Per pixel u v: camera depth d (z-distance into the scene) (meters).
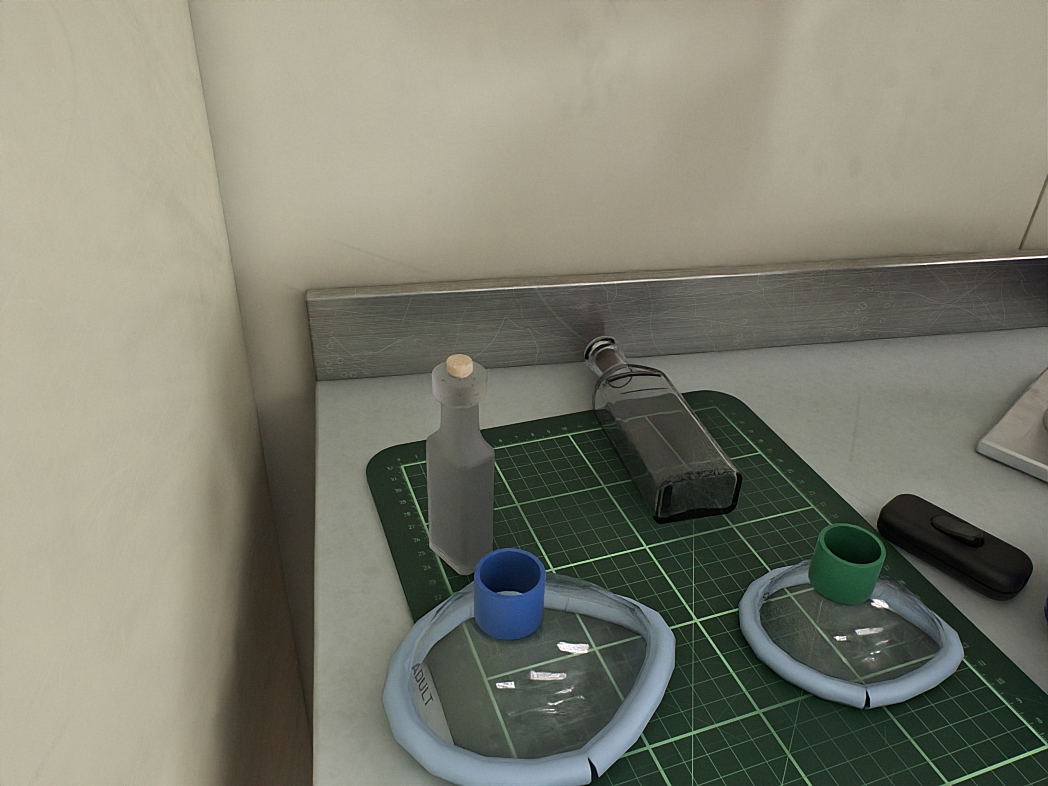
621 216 0.540
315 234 0.505
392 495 0.444
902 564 0.416
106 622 0.220
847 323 0.601
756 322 0.585
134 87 0.297
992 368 0.588
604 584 0.396
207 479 0.370
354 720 0.334
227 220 0.490
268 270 0.511
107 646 0.219
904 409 0.539
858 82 0.524
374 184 0.496
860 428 0.519
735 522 0.437
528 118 0.493
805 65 0.511
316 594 0.389
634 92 0.498
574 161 0.513
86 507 0.211
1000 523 0.449
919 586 0.403
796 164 0.545
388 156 0.489
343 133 0.477
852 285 0.584
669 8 0.476
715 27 0.487
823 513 0.446
